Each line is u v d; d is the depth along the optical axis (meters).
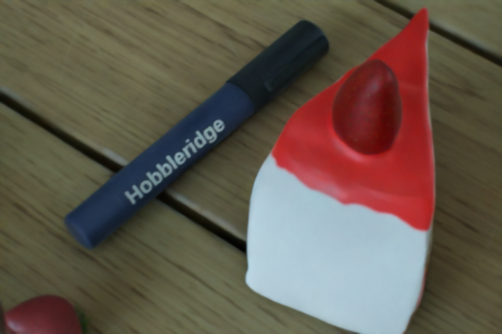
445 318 0.442
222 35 0.508
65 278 0.452
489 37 0.507
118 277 0.452
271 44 0.488
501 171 0.474
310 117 0.409
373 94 0.380
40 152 0.480
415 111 0.411
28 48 0.505
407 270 0.409
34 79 0.497
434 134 0.483
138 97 0.492
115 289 0.449
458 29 0.510
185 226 0.463
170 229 0.462
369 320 0.425
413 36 0.431
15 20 0.513
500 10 0.515
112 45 0.506
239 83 0.474
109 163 0.485
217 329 0.441
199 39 0.507
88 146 0.484
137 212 0.466
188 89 0.494
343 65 0.500
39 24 0.512
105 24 0.511
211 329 0.441
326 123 0.407
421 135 0.405
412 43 0.429
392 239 0.407
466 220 0.463
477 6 0.516
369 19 0.512
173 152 0.459
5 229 0.462
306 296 0.431
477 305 0.445
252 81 0.475
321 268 0.421
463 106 0.490
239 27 0.510
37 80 0.497
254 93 0.474
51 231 0.462
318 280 0.424
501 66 0.508
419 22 0.432
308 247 0.419
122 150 0.480
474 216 0.464
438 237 0.459
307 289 0.429
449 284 0.449
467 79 0.496
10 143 0.482
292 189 0.412
